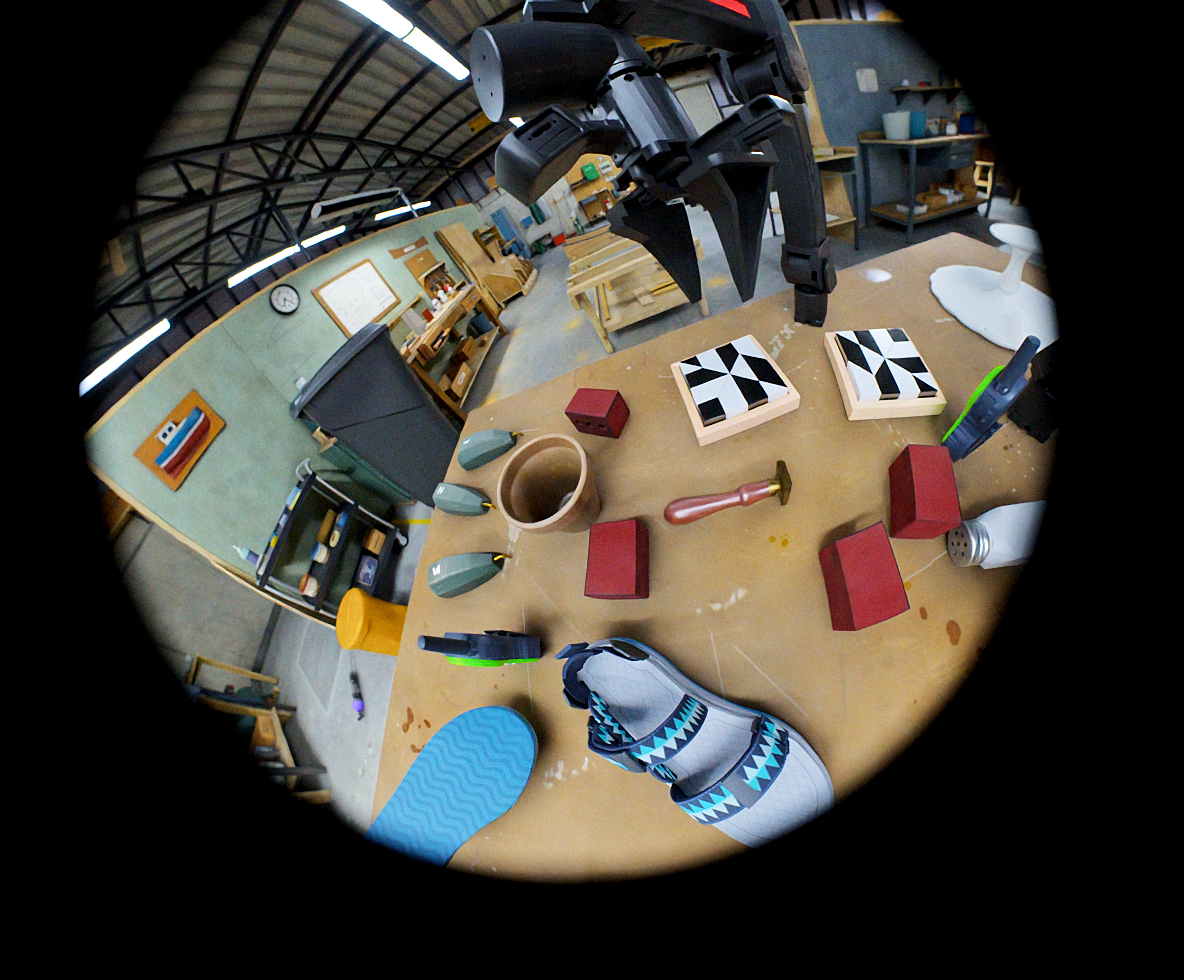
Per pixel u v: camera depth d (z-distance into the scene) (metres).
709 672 0.131
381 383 1.124
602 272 1.686
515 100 0.089
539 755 0.109
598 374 0.517
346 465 1.529
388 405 1.171
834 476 0.187
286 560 0.913
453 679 0.199
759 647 0.126
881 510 0.132
